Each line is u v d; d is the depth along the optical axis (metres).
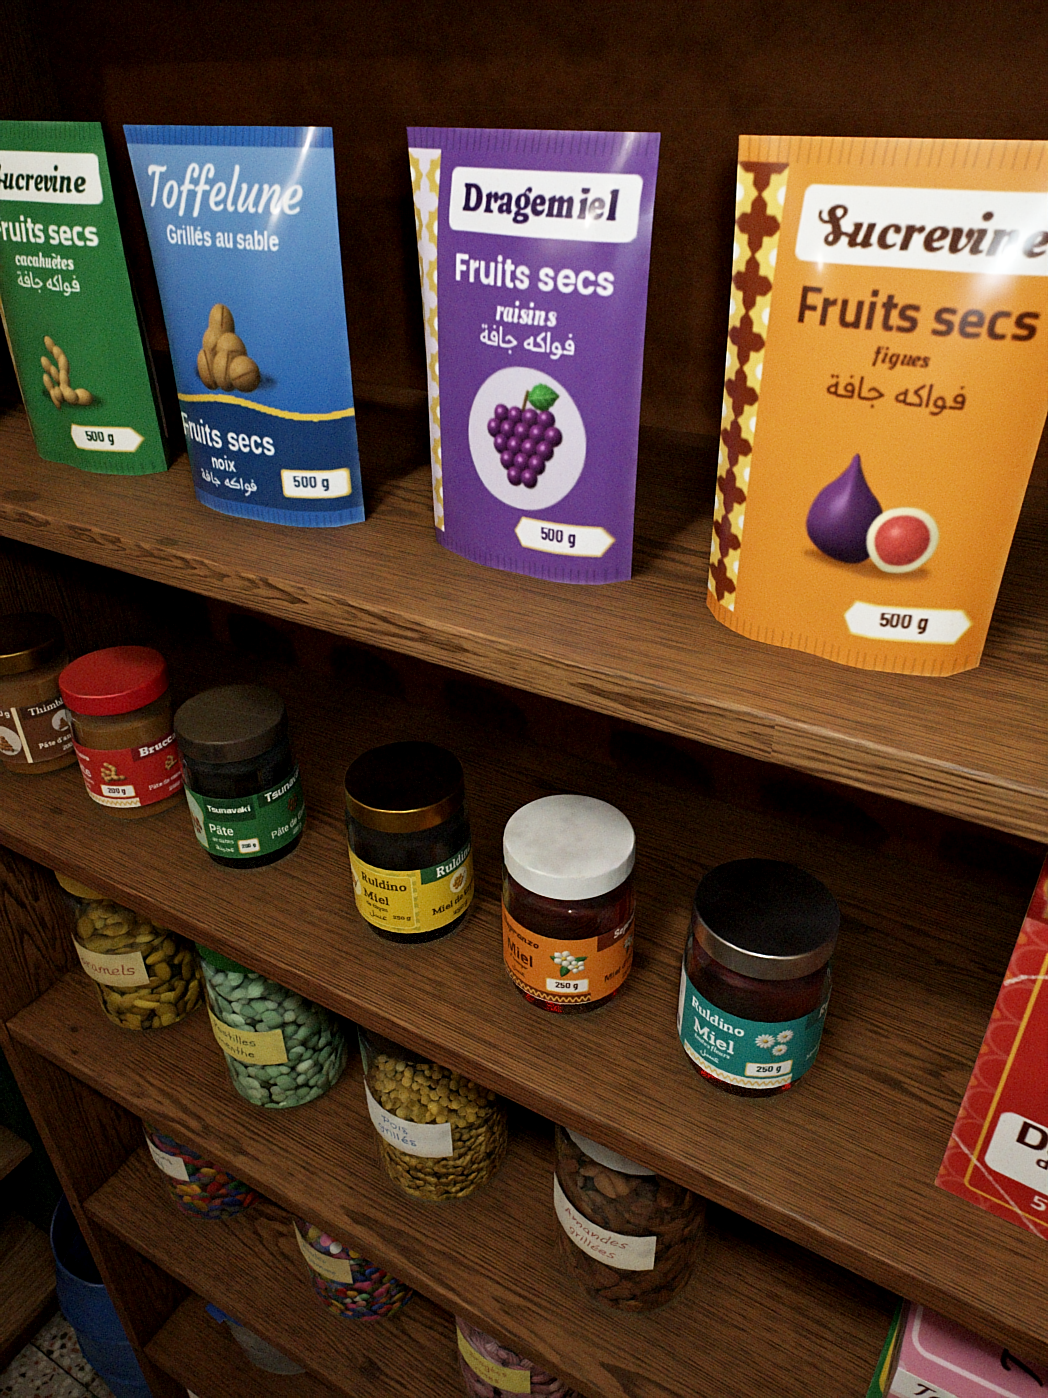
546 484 0.449
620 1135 0.545
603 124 0.592
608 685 0.404
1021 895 0.689
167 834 0.759
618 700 0.405
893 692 0.384
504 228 0.414
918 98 0.508
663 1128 0.545
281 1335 1.019
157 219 0.490
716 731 0.388
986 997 0.616
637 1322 0.738
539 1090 0.567
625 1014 0.610
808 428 0.371
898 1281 0.485
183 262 0.490
